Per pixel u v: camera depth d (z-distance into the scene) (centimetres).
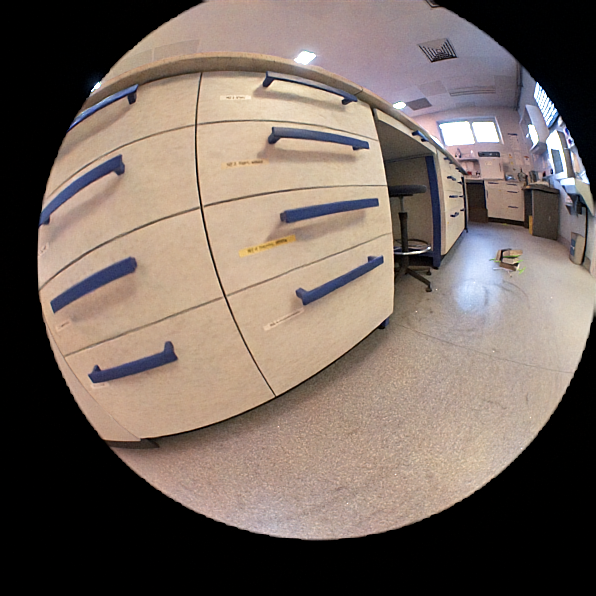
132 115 9.7
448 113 256.6
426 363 47.1
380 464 19.0
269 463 21.8
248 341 30.6
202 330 25.0
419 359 50.0
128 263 13.9
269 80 21.5
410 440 23.3
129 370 12.4
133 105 8.7
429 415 28.4
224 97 19.8
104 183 10.5
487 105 153.9
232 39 65.2
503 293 62.1
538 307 36.6
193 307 24.6
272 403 43.1
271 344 33.8
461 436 16.7
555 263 50.6
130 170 13.6
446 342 52.4
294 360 38.0
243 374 30.3
